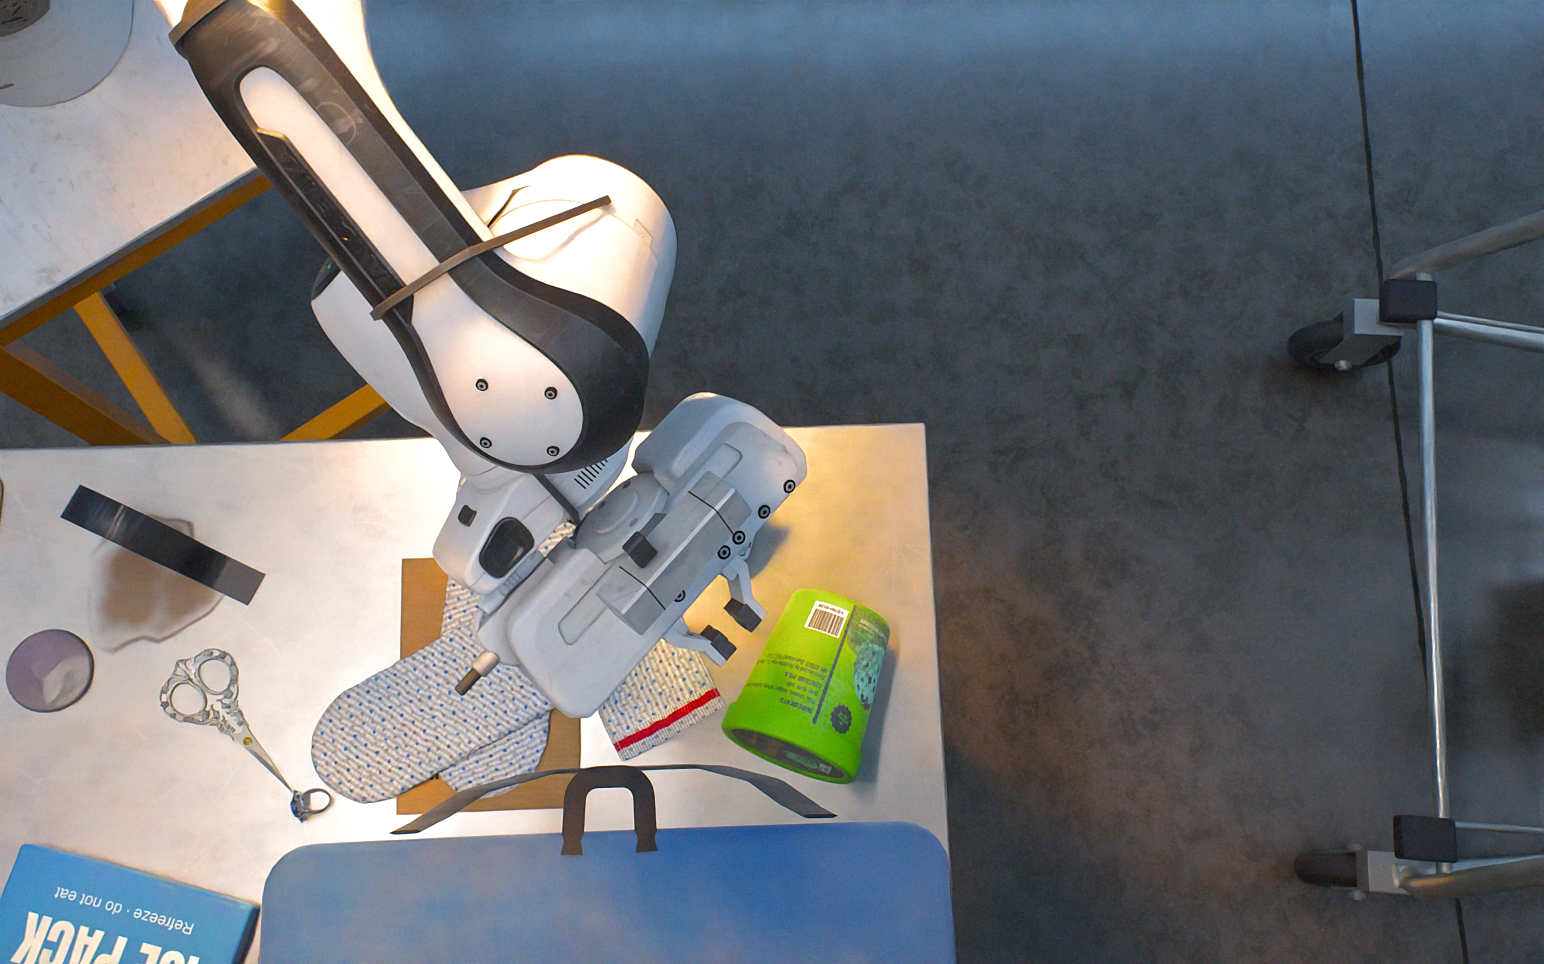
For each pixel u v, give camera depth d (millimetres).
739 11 2307
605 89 2283
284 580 1259
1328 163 2265
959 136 2272
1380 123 2276
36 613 1254
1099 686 2123
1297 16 2307
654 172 2259
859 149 2267
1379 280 2232
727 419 969
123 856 1219
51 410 1506
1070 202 2253
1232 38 2301
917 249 2239
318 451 1279
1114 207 2252
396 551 1264
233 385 2197
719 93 2283
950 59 2294
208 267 2229
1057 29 2303
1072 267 2235
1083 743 2109
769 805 1227
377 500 1272
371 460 1278
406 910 934
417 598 1253
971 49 2297
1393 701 2122
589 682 968
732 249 2238
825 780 1210
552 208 835
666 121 2274
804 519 1270
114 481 1274
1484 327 2014
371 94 744
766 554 1265
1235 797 2097
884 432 1284
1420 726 2116
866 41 2299
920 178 2259
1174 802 2095
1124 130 2274
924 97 2283
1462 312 2224
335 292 863
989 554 2156
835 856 940
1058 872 2077
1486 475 2180
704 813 1226
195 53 737
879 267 2234
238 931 1188
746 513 936
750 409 977
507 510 914
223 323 2214
